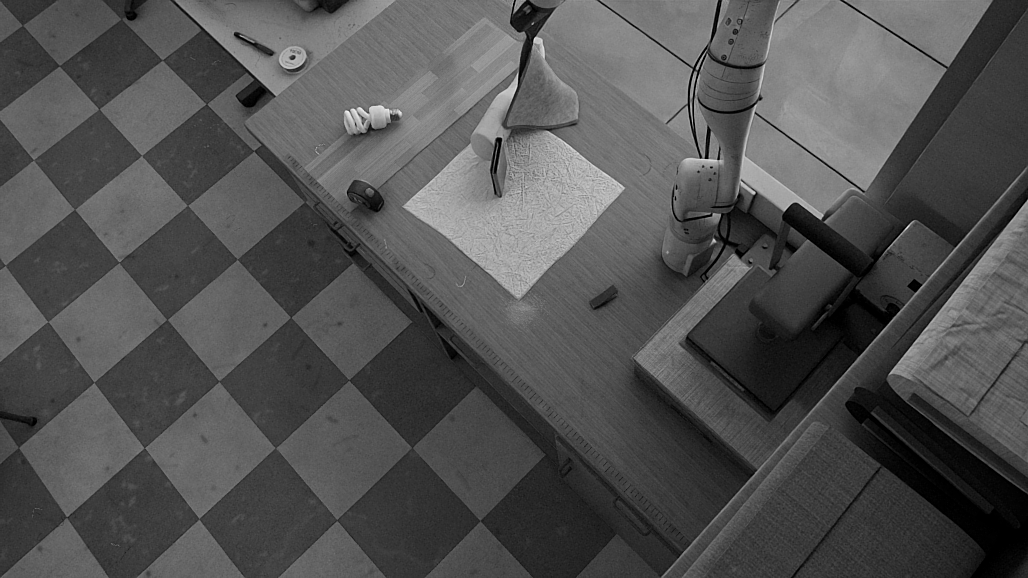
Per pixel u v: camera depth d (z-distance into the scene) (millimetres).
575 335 1618
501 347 1622
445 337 2171
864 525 657
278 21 2174
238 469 2489
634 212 1711
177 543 2418
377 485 2434
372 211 1766
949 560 641
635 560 2290
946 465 689
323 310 2668
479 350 1623
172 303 2725
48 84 3136
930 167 1288
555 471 2405
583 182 1748
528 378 1593
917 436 694
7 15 3296
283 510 2429
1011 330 655
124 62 3144
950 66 1161
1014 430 626
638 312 1625
